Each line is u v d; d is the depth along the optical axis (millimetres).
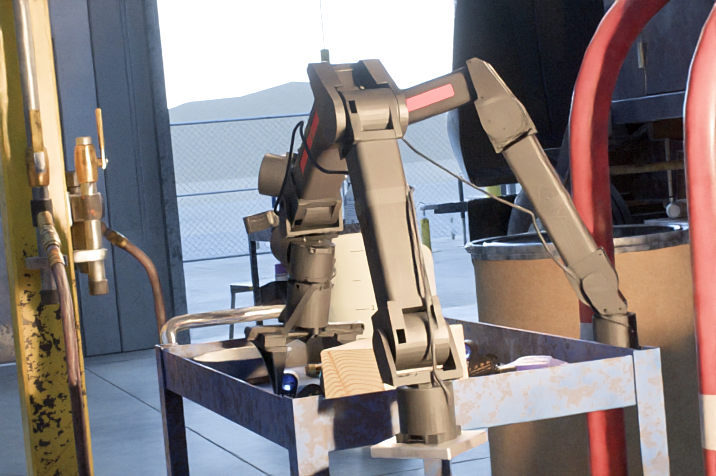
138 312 10346
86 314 10231
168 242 10301
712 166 1892
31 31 2487
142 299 10353
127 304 10320
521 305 3661
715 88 1890
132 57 10294
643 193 7872
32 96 2483
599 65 2187
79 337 2578
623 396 1813
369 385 1834
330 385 1865
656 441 1824
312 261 1935
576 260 2108
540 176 2110
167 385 2313
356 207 1690
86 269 2676
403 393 1611
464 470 5510
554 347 2071
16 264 2538
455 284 13355
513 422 1767
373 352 1826
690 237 1920
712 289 1901
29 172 2486
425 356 1624
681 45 6038
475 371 2131
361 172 1673
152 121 10348
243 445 6414
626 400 1815
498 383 1759
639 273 3598
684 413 3666
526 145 2110
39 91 2544
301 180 1882
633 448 3609
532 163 2111
